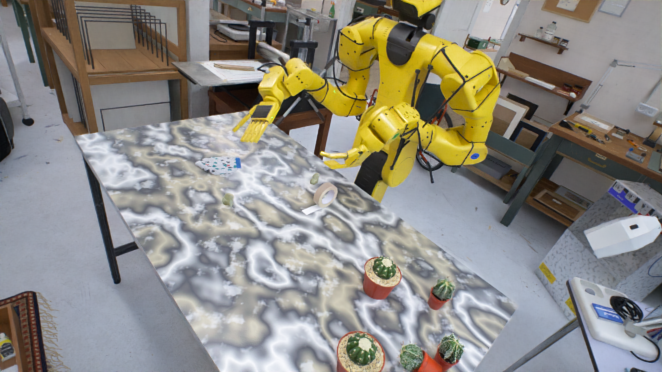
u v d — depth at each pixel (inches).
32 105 111.49
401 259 42.37
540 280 93.69
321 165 56.71
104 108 83.52
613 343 41.28
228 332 29.99
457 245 99.02
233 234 39.76
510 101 123.06
